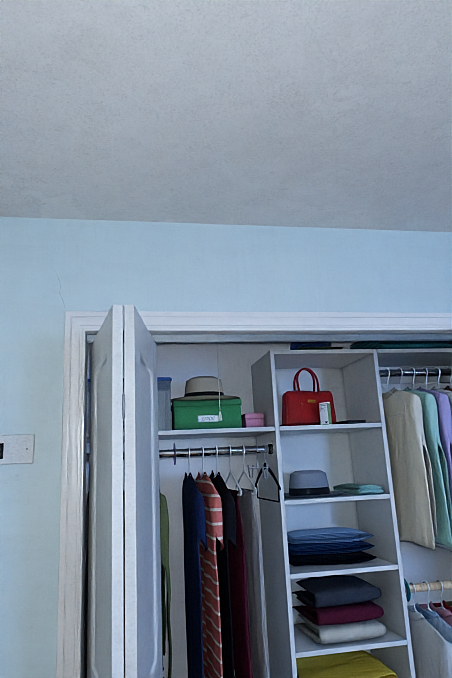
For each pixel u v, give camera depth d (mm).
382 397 2475
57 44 1119
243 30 1107
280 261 1993
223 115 1372
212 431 2201
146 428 1623
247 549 2145
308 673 2203
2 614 1556
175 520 2443
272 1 1041
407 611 2162
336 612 2130
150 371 1738
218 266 1944
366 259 2060
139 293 1866
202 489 2150
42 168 1568
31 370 1738
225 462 2547
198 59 1180
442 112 1404
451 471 2178
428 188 1798
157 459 1773
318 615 2119
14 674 1525
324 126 1438
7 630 1548
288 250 2010
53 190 1692
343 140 1505
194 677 2008
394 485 2386
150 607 1535
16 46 1119
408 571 2573
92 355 1803
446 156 1611
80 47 1130
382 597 2338
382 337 2032
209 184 1703
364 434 2508
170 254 1922
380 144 1533
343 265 2036
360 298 2014
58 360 1761
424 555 2606
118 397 1364
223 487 2034
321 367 2723
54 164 1551
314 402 2498
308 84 1275
